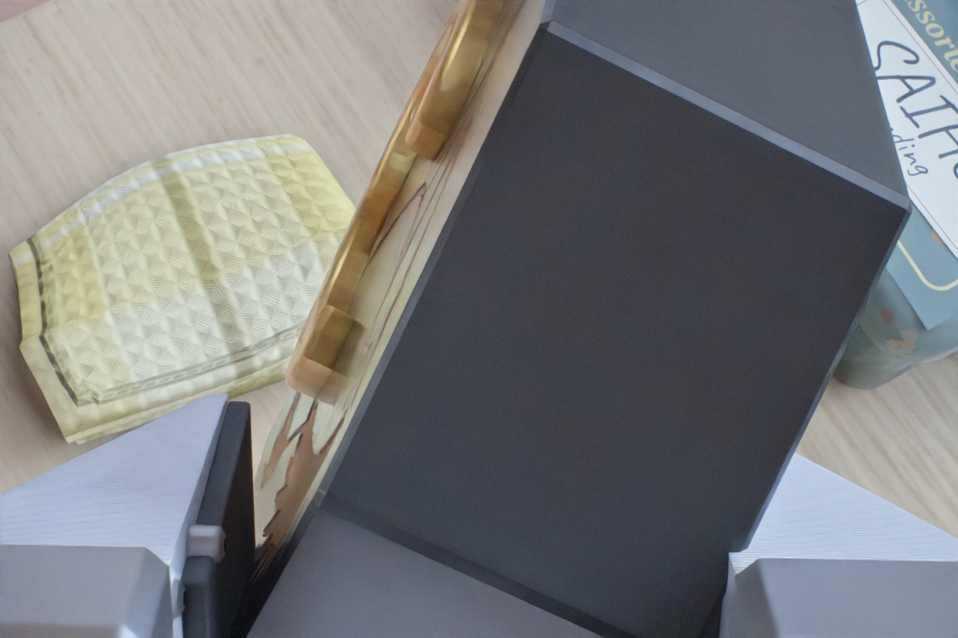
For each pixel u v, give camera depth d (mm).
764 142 125
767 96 131
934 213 440
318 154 478
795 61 142
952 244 437
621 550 127
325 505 125
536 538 126
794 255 126
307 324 191
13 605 111
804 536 130
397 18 497
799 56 144
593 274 125
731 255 126
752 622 113
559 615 127
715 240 125
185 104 476
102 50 478
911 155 444
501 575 126
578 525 126
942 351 434
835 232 126
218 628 136
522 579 126
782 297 126
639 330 125
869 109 140
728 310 126
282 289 437
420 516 125
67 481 137
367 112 485
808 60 144
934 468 478
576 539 126
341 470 124
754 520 127
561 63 123
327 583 129
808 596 114
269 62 485
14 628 109
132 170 451
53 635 109
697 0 144
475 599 128
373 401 124
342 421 134
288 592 130
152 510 132
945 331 430
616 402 126
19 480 433
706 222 125
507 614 128
